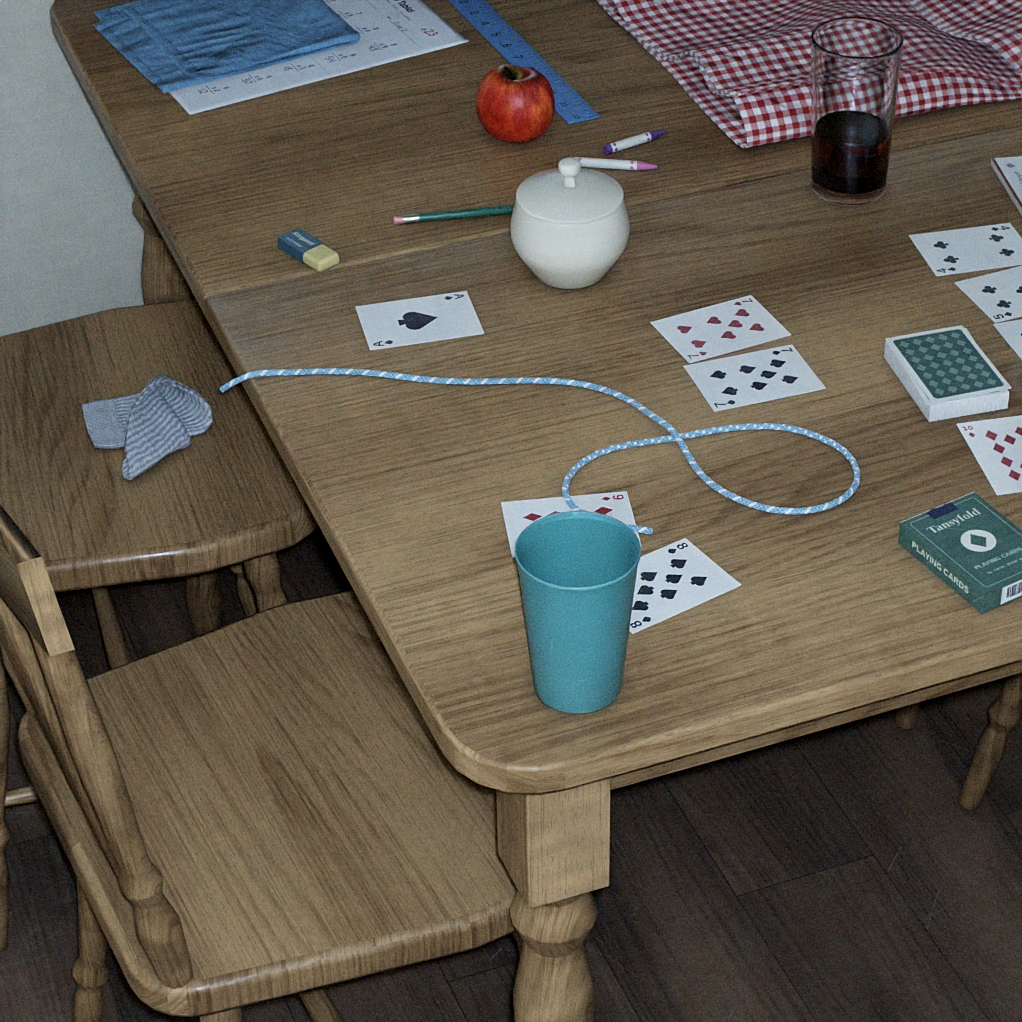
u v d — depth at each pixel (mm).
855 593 1755
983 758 2622
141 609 2964
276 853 2004
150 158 2248
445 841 2011
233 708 2139
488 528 1820
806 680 1685
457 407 1937
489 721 1659
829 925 2551
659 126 2275
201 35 2424
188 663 2185
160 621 2947
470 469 1875
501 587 1767
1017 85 2319
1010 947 2521
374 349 2001
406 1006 2478
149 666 2183
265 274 2091
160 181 2215
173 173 2226
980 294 2049
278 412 1937
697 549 1796
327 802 2048
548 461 1881
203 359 2550
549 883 1765
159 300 2650
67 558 2303
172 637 2924
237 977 1903
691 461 1870
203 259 2112
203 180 2215
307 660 2186
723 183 2195
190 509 2356
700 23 2416
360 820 2031
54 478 2398
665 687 1682
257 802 2049
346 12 2465
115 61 2397
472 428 1916
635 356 1987
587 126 2277
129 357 2556
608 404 1937
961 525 1782
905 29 2349
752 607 1745
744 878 2606
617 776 1760
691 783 2719
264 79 2359
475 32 2426
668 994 2484
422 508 1839
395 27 2438
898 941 2532
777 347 1993
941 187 2184
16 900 2598
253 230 2147
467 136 2266
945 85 2281
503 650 1715
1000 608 1739
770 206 2162
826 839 2648
